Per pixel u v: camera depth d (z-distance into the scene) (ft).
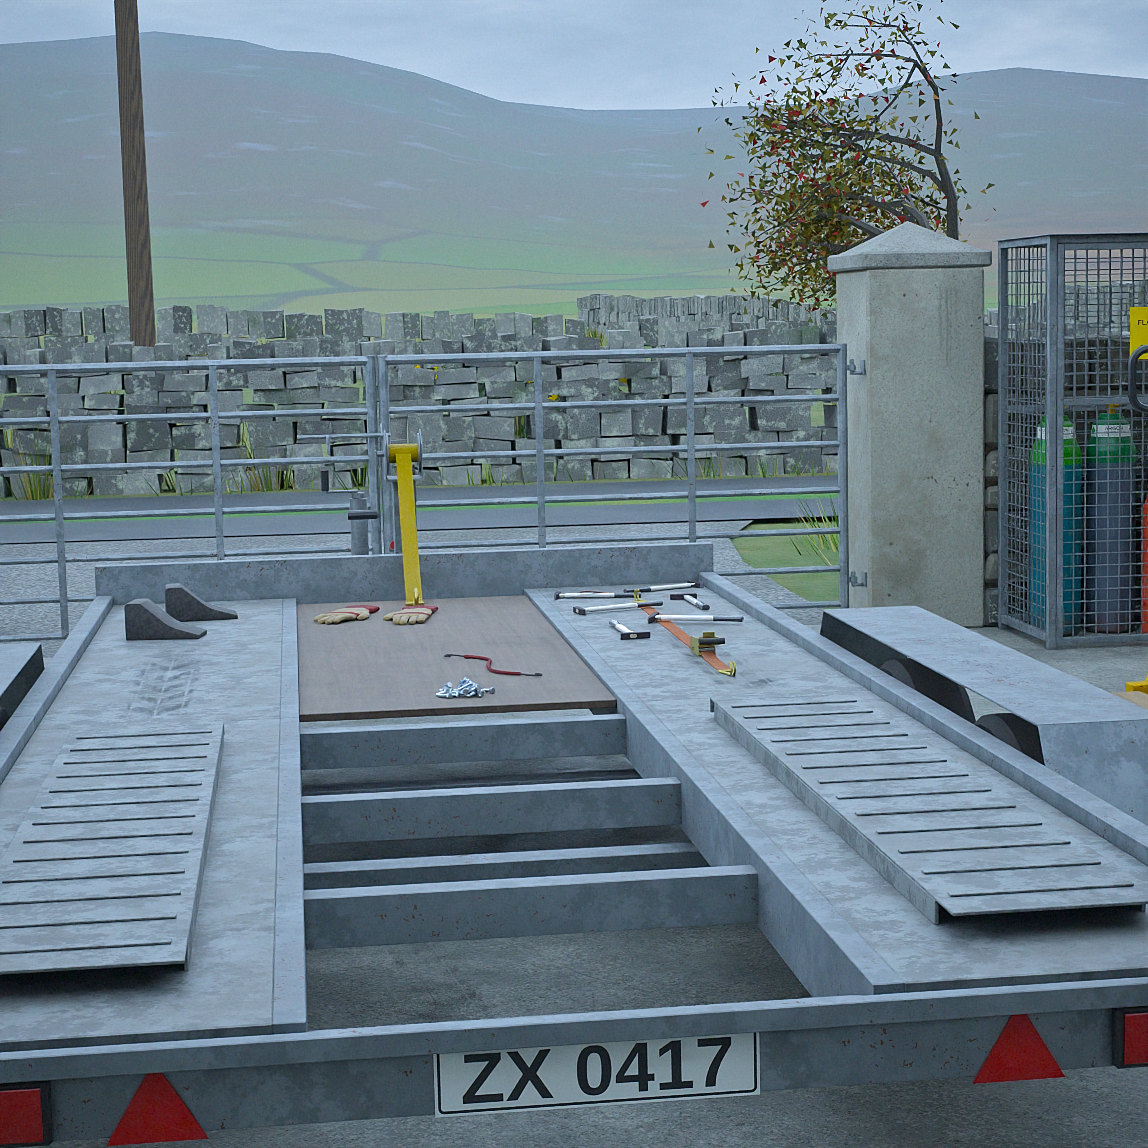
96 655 17.847
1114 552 27.112
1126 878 9.661
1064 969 8.780
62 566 27.540
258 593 21.228
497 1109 8.424
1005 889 9.479
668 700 15.130
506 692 15.836
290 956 9.218
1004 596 28.921
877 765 12.187
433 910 10.600
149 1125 8.239
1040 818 10.832
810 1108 11.714
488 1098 8.414
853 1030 8.584
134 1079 8.221
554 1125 11.556
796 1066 8.570
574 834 18.053
